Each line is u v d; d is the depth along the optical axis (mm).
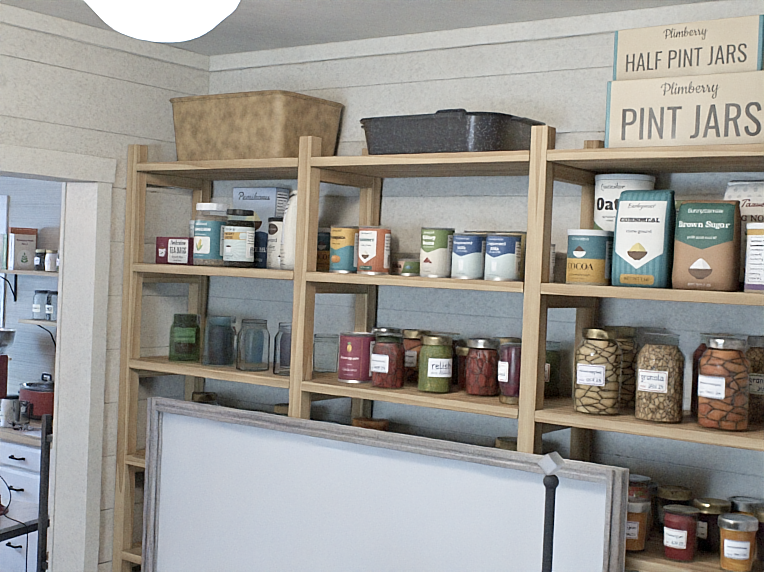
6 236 6320
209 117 2780
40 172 2688
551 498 1866
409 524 2337
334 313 2886
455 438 2661
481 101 2627
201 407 2665
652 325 2368
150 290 3022
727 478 2269
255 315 3052
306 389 2551
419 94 2733
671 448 2340
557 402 2356
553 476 1866
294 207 2640
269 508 2572
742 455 2251
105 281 2874
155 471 2782
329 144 2809
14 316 6610
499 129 2330
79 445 2877
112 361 2923
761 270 1981
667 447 2346
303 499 2511
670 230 2127
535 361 2201
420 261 2435
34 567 5519
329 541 2465
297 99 2686
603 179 2289
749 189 2167
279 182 3004
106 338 2903
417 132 2403
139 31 1493
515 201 2570
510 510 2193
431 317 2706
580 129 2473
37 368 6474
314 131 2754
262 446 2586
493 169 2431
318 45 2904
